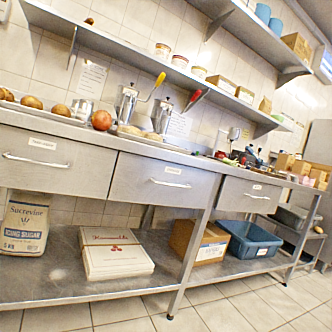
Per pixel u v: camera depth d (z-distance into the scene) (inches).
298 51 64.50
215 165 34.35
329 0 69.63
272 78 76.35
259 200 43.86
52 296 27.79
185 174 32.84
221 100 59.68
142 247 45.00
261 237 69.16
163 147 30.09
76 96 46.33
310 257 94.43
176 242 51.11
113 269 35.00
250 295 54.67
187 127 62.32
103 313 37.27
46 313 33.66
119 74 49.88
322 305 57.24
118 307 39.71
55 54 42.48
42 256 35.30
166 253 49.24
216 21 55.93
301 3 75.16
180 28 54.85
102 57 47.17
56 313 34.27
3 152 20.79
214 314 44.52
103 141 24.92
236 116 71.10
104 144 25.06
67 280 31.67
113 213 56.67
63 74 44.07
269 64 74.10
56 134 22.25
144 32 50.49
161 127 46.41
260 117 65.64
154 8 50.33
